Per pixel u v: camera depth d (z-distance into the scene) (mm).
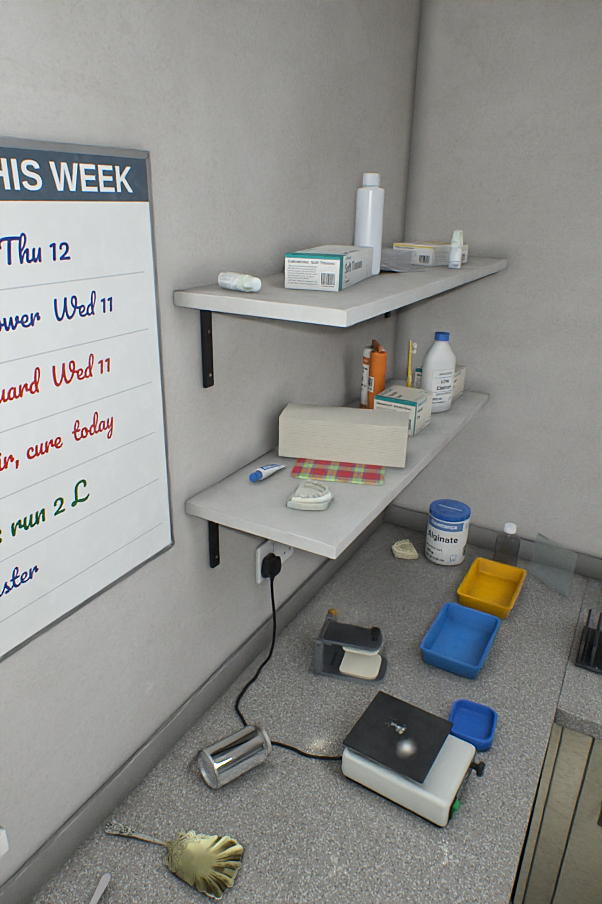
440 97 1501
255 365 1142
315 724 1193
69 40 683
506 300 1574
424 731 1075
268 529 963
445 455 1789
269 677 1307
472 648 1399
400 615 1510
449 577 1667
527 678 1320
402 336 1738
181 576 1071
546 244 1489
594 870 1373
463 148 1511
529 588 1627
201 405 1024
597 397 1542
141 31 766
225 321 1035
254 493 1067
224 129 937
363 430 1159
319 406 1245
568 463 1627
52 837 911
